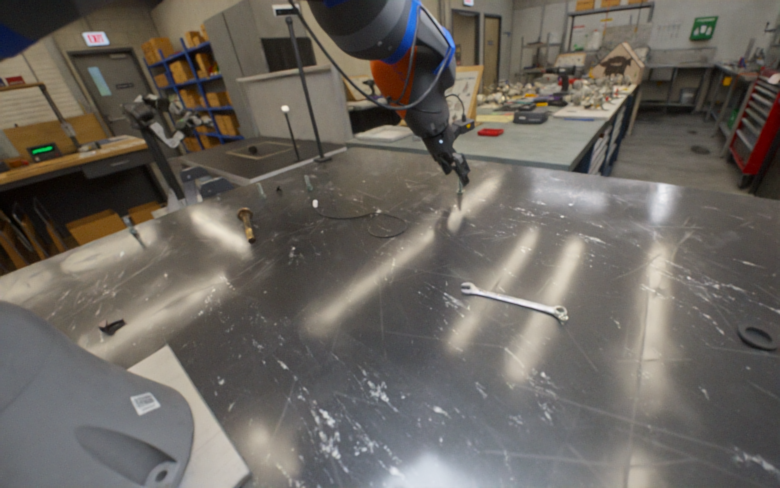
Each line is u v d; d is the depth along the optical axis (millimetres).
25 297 592
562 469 261
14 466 180
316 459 290
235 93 3652
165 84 5502
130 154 2536
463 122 701
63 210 2778
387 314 456
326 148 2336
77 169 2299
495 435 293
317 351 407
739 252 492
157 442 268
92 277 636
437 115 610
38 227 2670
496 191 822
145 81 5713
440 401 330
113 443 241
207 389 370
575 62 4684
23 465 184
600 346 367
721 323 374
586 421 294
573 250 549
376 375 366
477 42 6066
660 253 514
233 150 2677
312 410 335
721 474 240
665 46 5547
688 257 496
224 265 625
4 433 178
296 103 2573
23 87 2245
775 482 228
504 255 558
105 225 2591
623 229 593
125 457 249
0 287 637
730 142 3143
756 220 572
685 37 5309
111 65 5372
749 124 2733
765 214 587
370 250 620
